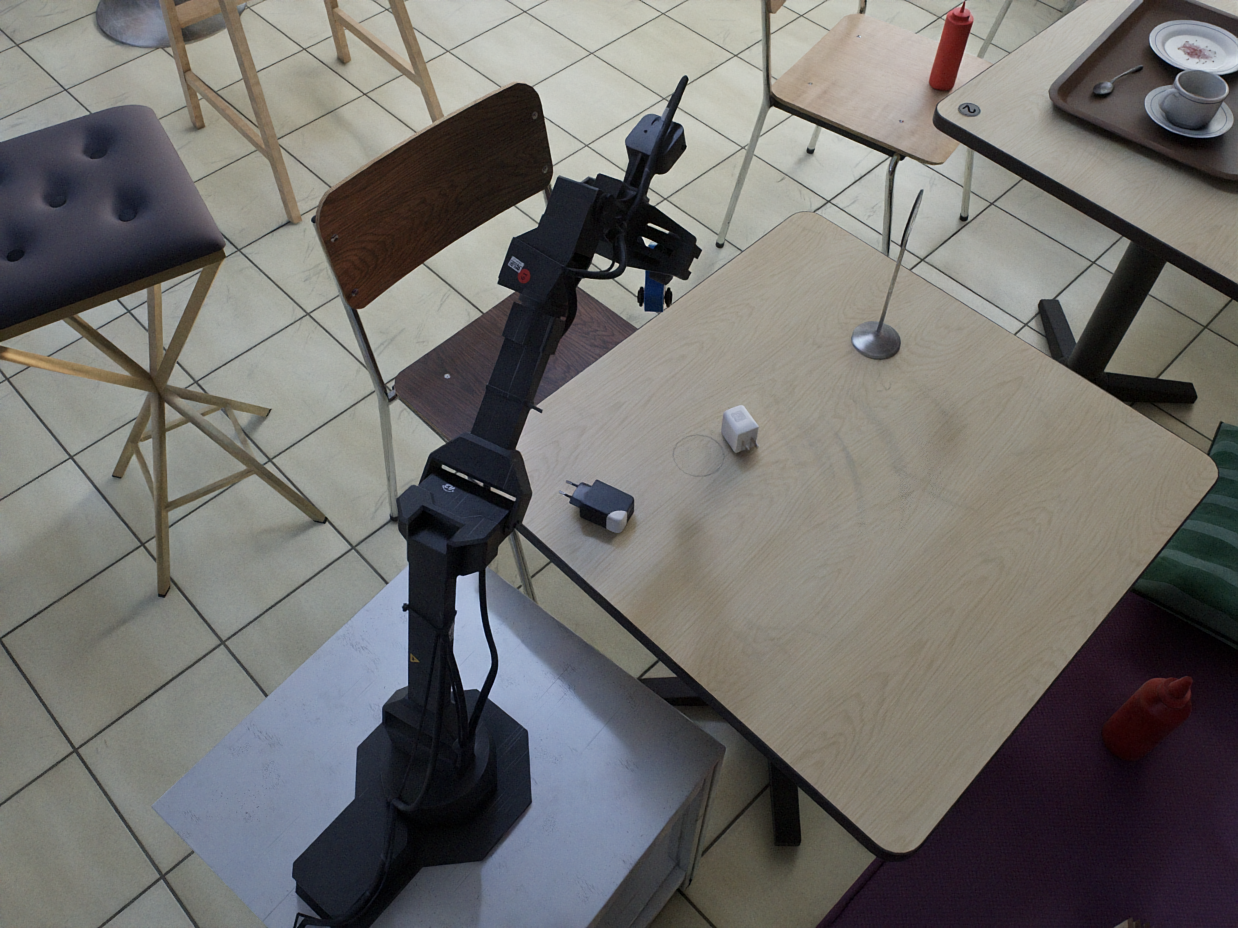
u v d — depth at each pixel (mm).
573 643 1348
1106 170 1682
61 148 1594
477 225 1751
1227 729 1448
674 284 2558
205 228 1521
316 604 2045
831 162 2829
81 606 2039
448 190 1671
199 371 2386
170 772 1851
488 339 1851
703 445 1358
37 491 2193
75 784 1838
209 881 1746
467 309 2504
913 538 1279
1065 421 1386
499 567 2096
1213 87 1720
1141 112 1763
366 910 1116
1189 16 1927
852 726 1140
